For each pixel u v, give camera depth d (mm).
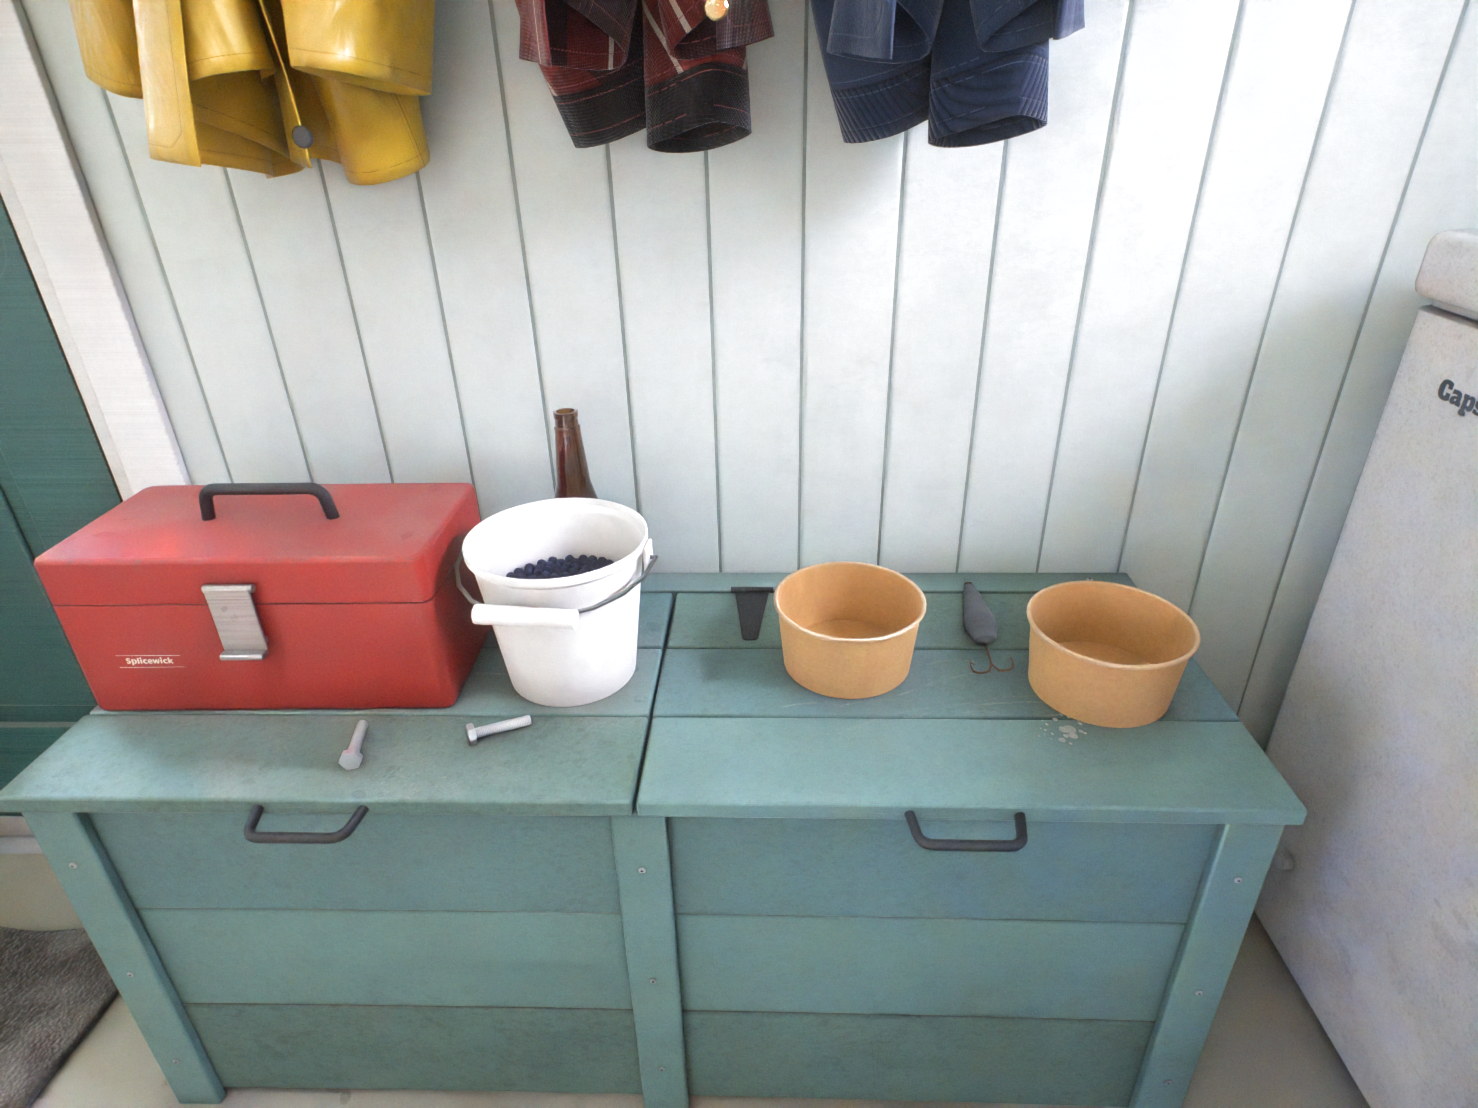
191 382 973
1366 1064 909
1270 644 1086
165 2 647
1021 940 816
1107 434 965
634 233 882
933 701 832
